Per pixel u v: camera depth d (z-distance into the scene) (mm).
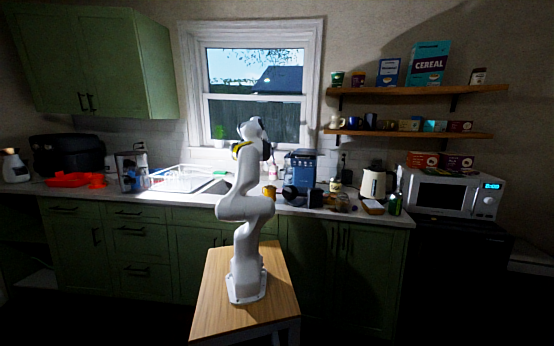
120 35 1483
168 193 1457
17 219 1752
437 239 1250
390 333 1366
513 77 1491
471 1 1432
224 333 762
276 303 866
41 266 1915
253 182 933
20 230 1774
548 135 1542
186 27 1708
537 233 1697
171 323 1556
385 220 1177
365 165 1748
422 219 1308
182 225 1415
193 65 1804
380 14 1509
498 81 1506
